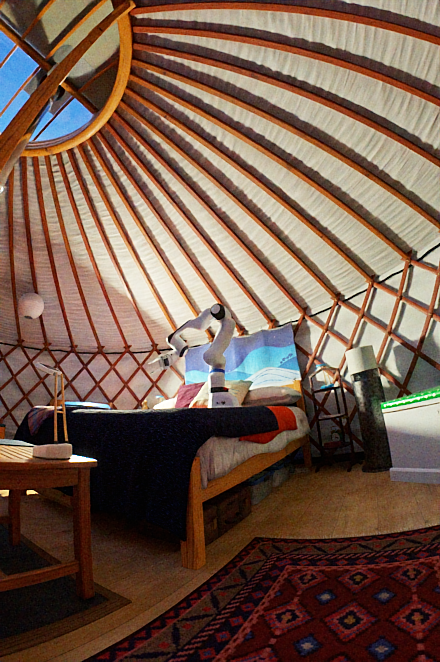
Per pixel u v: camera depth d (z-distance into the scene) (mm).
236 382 2359
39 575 388
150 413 1103
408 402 1255
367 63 1203
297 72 1418
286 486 1620
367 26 1043
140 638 303
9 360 3342
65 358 3602
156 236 2755
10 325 3335
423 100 1197
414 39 973
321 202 2041
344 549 630
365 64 1215
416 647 154
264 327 3220
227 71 1587
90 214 2683
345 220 2065
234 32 1363
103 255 2946
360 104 1403
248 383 2346
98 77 1942
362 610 315
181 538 711
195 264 2887
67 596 421
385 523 731
